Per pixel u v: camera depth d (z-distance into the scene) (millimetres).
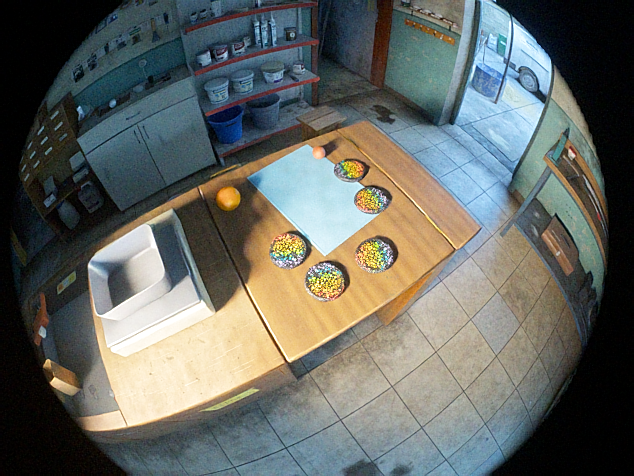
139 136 1605
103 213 1939
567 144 1221
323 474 1041
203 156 2082
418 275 688
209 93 1817
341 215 792
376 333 1495
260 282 686
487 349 1378
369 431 1183
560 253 1392
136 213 1996
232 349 593
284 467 1068
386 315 1422
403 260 713
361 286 677
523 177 1879
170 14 1236
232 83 1885
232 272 701
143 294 494
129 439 838
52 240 1863
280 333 616
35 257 1745
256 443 1149
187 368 561
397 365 1385
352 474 1032
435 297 1598
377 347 1450
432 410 1215
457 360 1366
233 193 765
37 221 2022
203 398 523
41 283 1591
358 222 778
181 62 1668
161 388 526
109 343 484
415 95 2620
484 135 2556
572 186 1015
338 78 3136
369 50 2792
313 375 1374
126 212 2007
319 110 2165
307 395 1312
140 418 470
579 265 1396
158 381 535
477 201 2022
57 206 1572
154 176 1932
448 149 2375
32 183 1245
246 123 2349
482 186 2118
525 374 1225
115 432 574
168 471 953
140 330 511
